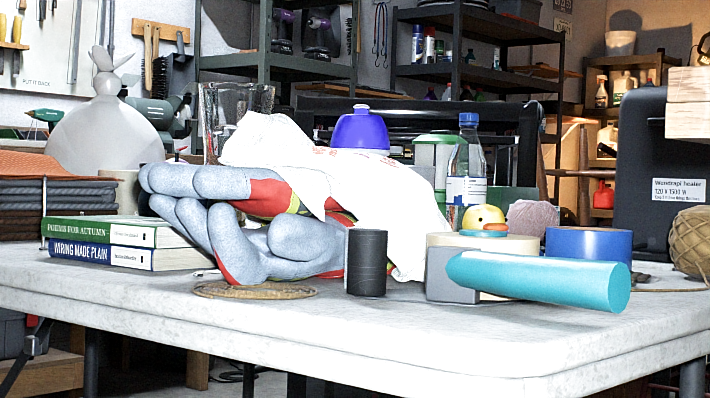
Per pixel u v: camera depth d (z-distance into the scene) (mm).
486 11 5264
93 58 1584
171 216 797
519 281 657
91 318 819
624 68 7351
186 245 915
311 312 659
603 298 614
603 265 621
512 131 2685
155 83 4034
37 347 1426
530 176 2549
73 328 3200
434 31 5421
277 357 670
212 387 3631
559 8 6885
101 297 802
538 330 614
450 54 5562
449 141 1666
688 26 7062
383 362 609
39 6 3642
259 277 792
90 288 813
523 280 654
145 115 3474
